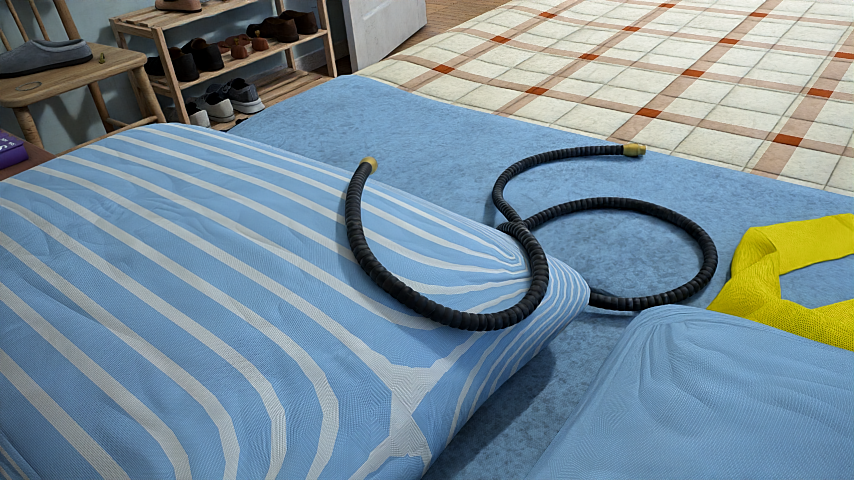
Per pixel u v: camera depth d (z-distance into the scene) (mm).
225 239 499
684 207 718
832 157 796
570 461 357
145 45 2347
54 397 388
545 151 860
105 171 623
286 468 362
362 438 389
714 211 708
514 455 483
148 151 666
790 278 604
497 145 885
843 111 902
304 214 525
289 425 376
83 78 1723
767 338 405
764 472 305
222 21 2566
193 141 683
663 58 1132
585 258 662
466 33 1288
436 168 841
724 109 937
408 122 972
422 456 414
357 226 490
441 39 1268
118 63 1800
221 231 508
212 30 2543
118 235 515
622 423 364
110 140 712
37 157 887
